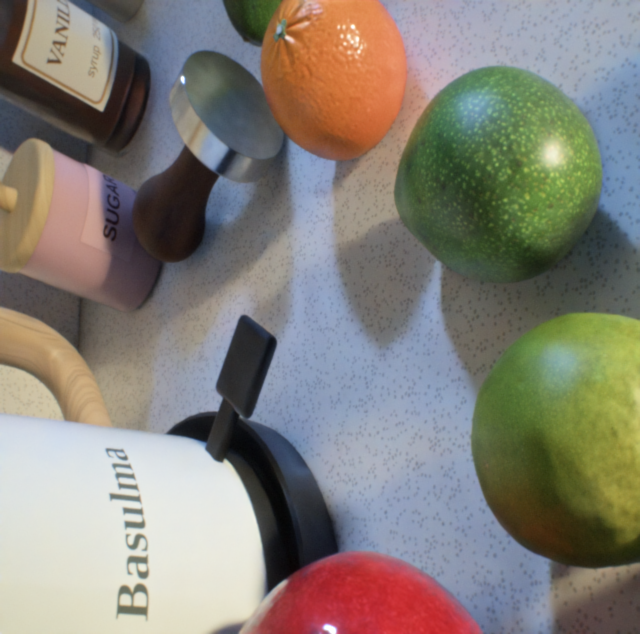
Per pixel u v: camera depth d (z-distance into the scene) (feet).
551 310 0.883
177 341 1.431
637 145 0.849
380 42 1.035
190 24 1.654
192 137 1.210
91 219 1.415
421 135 0.825
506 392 0.694
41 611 0.784
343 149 1.086
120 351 1.576
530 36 0.987
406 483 0.980
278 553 1.005
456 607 0.731
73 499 0.857
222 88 1.265
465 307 0.971
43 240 1.371
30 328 1.198
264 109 1.309
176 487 0.963
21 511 0.809
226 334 1.325
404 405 1.009
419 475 0.968
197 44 1.614
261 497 1.048
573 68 0.930
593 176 0.759
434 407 0.973
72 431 0.954
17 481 0.828
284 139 1.323
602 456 0.627
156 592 0.870
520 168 0.738
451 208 0.785
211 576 0.923
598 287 0.847
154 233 1.354
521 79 0.779
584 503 0.637
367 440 1.043
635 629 0.744
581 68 0.922
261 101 1.316
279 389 1.195
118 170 1.756
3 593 0.765
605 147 0.877
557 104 0.762
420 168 0.818
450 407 0.956
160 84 1.696
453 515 0.920
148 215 1.352
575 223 0.762
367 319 1.090
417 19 1.146
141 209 1.359
